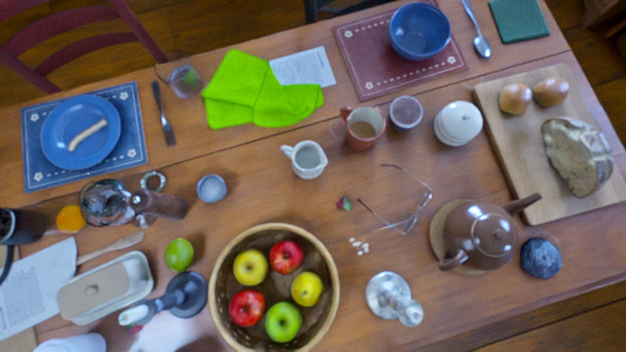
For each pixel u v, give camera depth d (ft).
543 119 2.600
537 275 2.328
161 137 2.681
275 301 2.375
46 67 3.367
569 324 4.583
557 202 2.450
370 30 2.868
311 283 2.171
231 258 2.457
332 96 2.745
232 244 2.245
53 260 2.466
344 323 2.346
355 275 2.419
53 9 5.844
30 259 2.469
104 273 2.237
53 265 2.458
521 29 2.847
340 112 2.508
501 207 2.314
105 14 3.142
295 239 2.473
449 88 2.748
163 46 5.650
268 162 2.622
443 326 2.334
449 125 2.394
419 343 2.376
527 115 2.609
